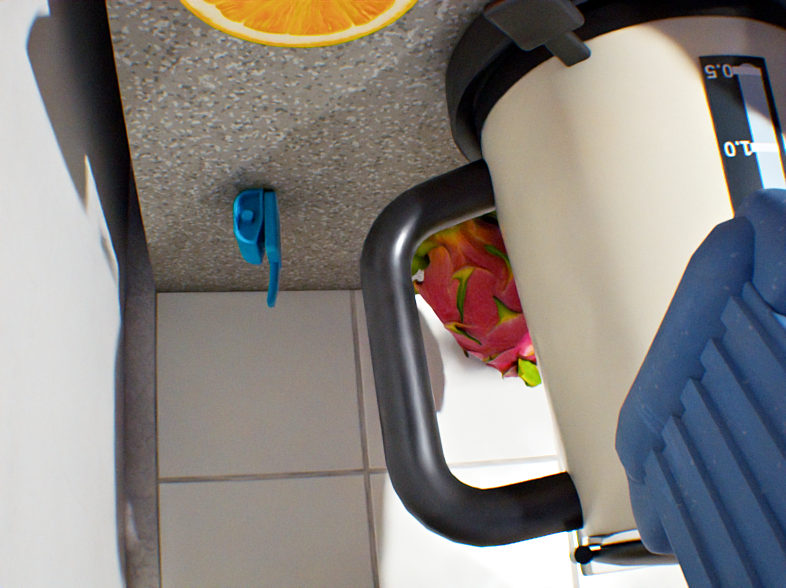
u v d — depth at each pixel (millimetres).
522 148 310
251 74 346
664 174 268
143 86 345
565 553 578
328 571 541
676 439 74
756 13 282
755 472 62
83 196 393
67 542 322
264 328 593
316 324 602
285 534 544
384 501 566
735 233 69
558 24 267
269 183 444
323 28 258
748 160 263
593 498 282
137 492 543
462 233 477
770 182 261
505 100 320
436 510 301
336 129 397
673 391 74
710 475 68
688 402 72
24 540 248
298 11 249
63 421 329
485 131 341
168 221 476
